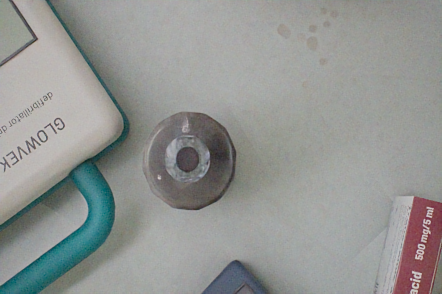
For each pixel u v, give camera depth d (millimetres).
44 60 801
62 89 800
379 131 871
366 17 874
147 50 874
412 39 874
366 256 868
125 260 868
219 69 873
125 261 868
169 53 874
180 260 868
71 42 812
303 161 871
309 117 872
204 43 874
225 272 845
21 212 846
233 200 870
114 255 869
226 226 869
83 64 807
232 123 872
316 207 870
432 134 871
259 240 869
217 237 869
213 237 869
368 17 874
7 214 807
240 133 871
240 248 869
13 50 801
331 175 870
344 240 869
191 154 724
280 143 871
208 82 873
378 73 873
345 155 871
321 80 873
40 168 798
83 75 803
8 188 797
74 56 805
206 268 868
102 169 871
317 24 874
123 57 873
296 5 875
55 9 857
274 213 869
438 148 871
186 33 874
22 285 818
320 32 874
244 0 875
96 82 808
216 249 869
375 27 874
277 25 874
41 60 801
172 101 872
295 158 871
